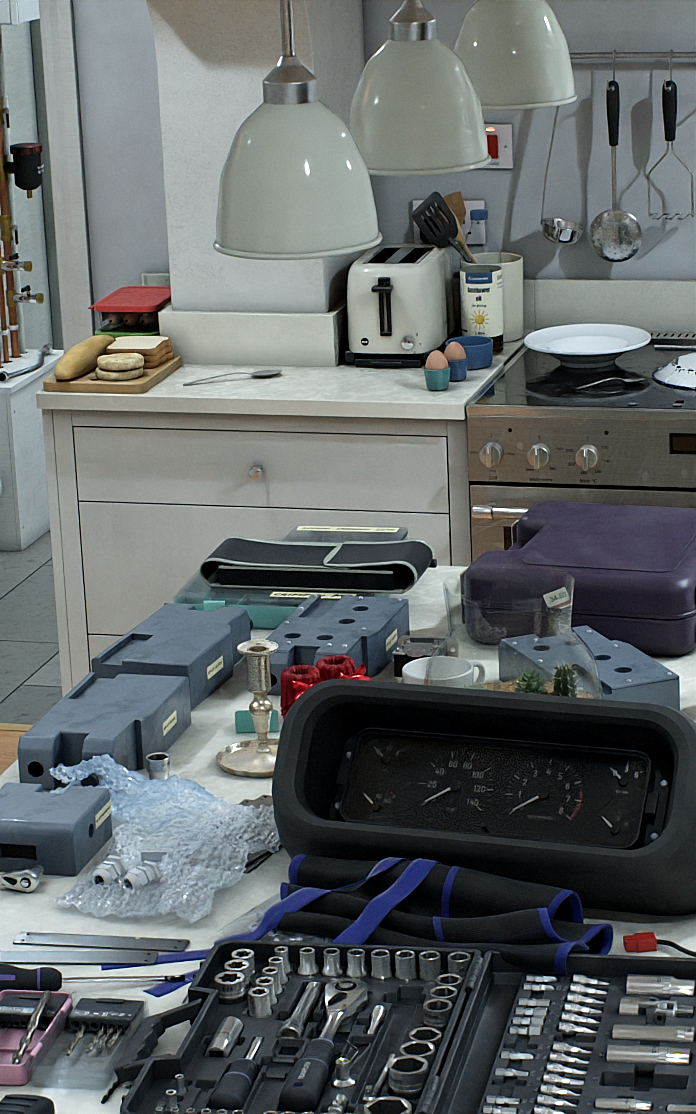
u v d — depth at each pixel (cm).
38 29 834.1
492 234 593.6
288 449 552.9
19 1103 273.6
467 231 593.8
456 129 323.4
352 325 568.1
